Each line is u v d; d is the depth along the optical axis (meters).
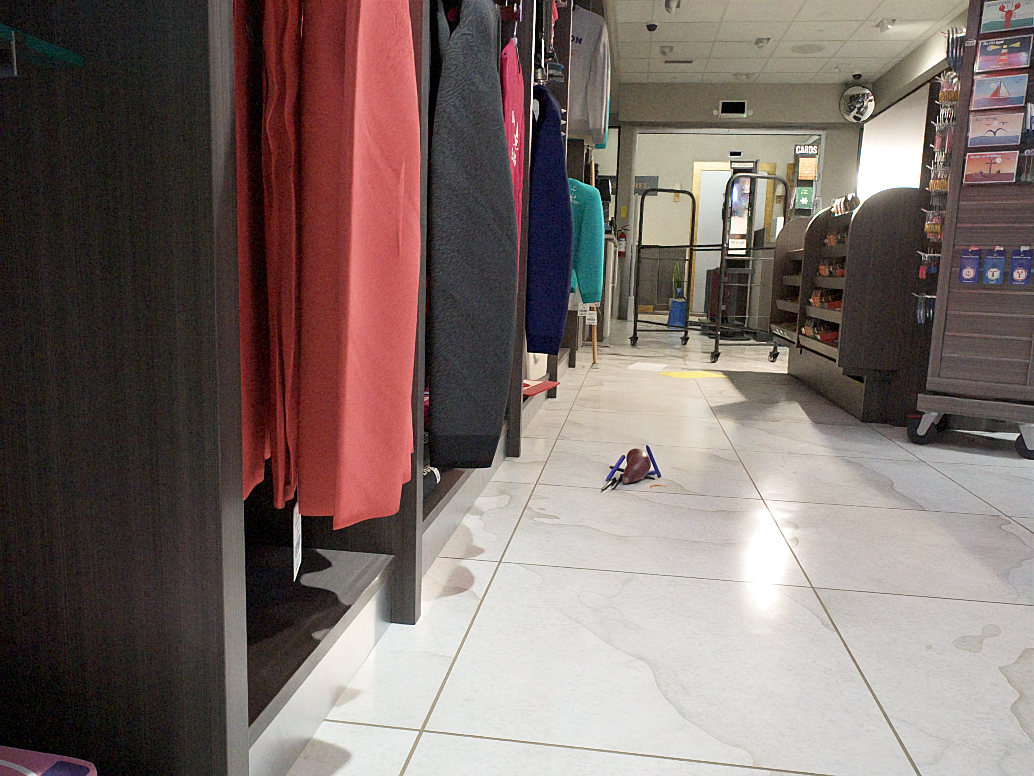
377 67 0.710
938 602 1.504
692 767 0.976
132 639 0.698
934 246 3.181
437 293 1.309
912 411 3.284
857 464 2.605
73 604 0.701
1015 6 2.632
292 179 0.727
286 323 0.758
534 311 2.543
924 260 3.193
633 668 1.214
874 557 1.736
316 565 1.264
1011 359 2.767
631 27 7.427
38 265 0.658
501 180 1.342
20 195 0.651
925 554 1.766
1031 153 2.655
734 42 7.799
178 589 0.685
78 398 0.671
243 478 0.760
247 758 0.741
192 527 0.674
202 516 0.671
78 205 0.646
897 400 3.286
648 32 7.564
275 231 0.758
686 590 1.520
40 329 0.666
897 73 8.344
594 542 1.772
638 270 6.475
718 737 1.041
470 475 1.933
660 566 1.640
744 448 2.791
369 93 0.703
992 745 1.044
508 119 1.935
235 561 0.697
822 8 6.737
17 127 0.643
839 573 1.635
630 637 1.317
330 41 0.714
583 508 2.023
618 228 10.158
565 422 3.161
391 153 0.732
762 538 1.837
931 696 1.162
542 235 2.519
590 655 1.251
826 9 6.759
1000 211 2.730
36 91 0.636
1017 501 2.224
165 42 0.616
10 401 0.680
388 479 0.766
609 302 6.801
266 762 0.880
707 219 12.558
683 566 1.645
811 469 2.516
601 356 5.665
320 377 0.762
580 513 1.981
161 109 0.624
